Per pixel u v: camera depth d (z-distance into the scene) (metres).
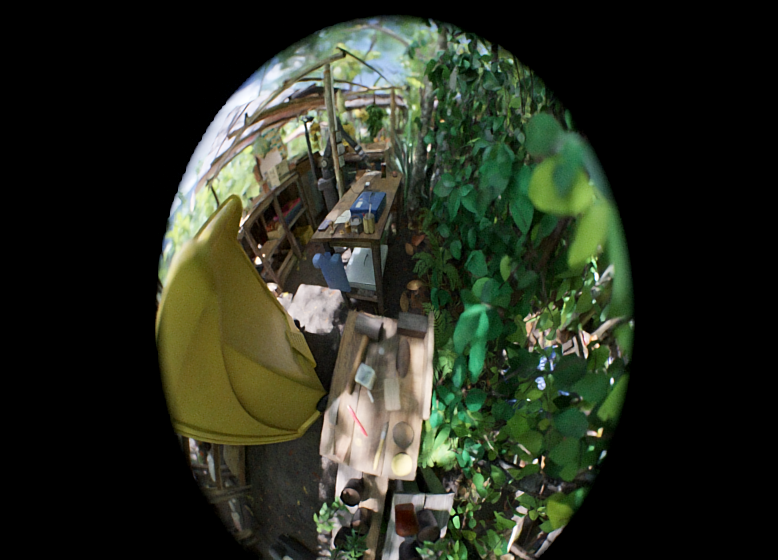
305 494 0.648
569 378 0.149
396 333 0.685
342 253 1.816
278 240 1.328
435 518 0.307
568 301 0.342
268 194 0.925
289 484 0.651
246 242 1.623
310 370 0.884
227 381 0.203
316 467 0.801
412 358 0.636
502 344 0.602
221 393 0.180
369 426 0.510
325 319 1.397
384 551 0.234
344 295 1.271
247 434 0.333
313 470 0.782
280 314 0.899
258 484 0.504
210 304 0.116
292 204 1.459
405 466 0.432
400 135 3.838
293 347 0.812
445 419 0.916
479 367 0.380
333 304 1.474
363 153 0.997
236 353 0.234
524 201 0.248
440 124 0.843
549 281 0.440
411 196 2.137
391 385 0.556
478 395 0.558
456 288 1.537
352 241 0.762
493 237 0.433
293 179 1.193
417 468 0.779
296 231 1.981
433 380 0.997
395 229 2.057
